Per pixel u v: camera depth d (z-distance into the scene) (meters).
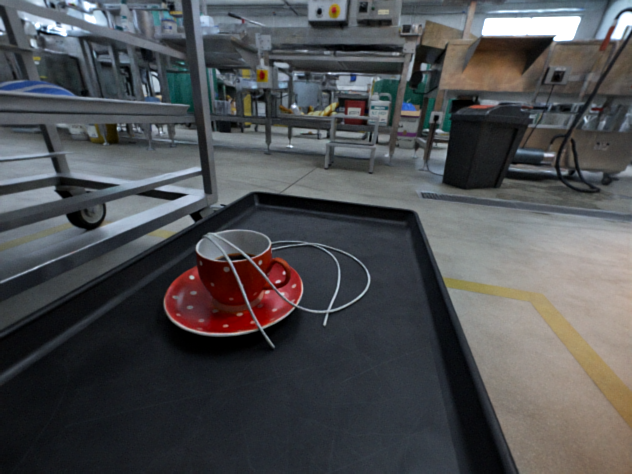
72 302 0.277
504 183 2.013
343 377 0.242
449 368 0.248
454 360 0.247
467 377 0.222
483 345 0.525
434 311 0.320
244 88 4.721
